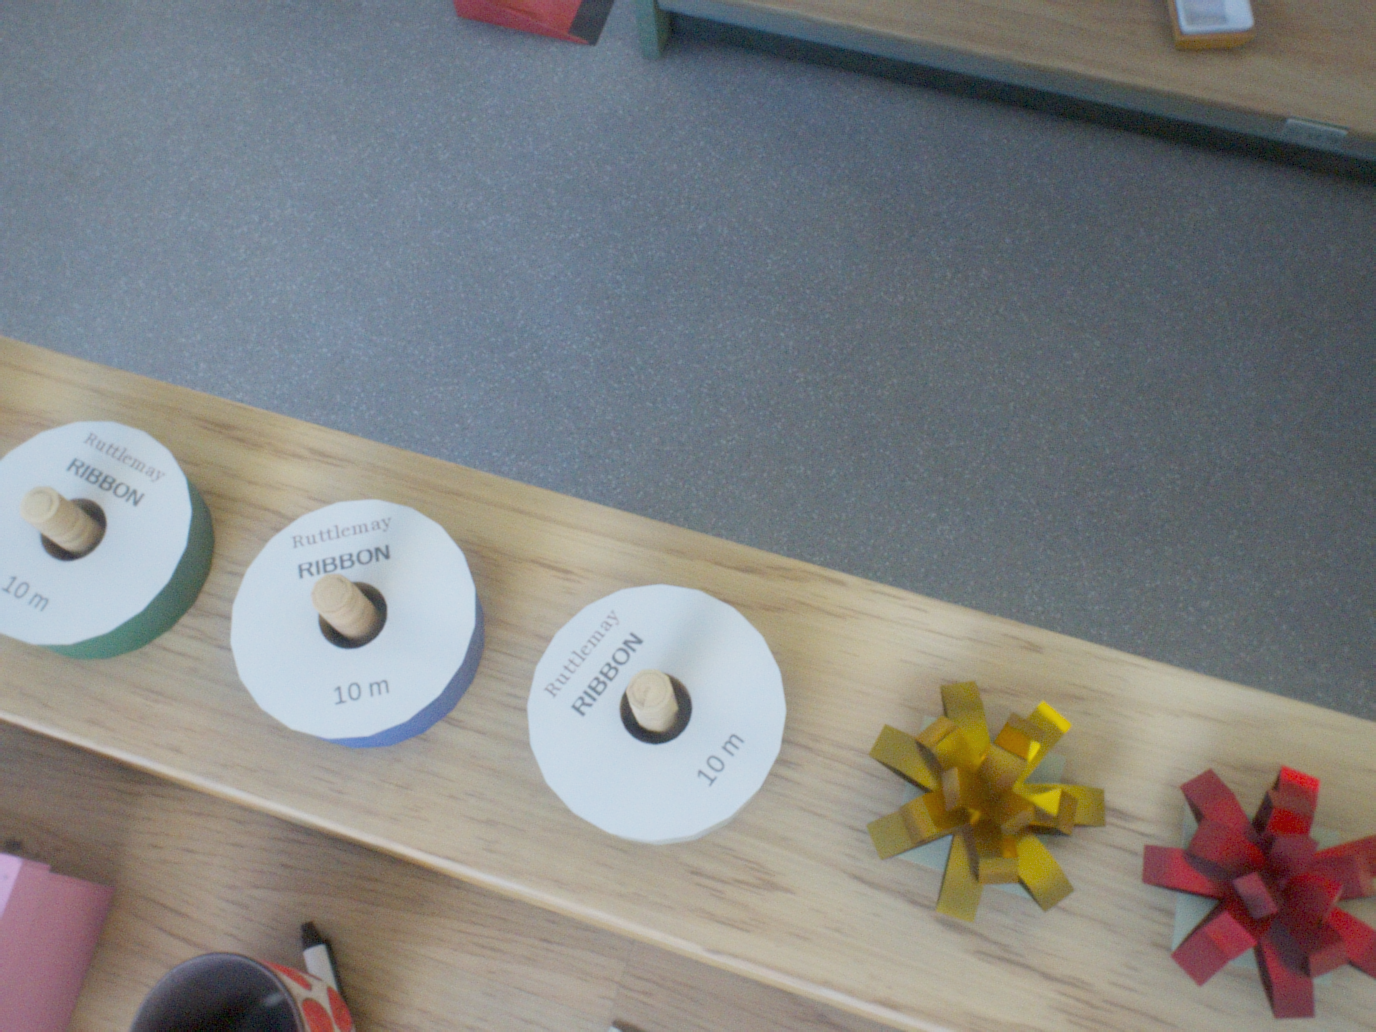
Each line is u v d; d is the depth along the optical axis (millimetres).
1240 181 1849
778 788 390
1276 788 373
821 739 394
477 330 1841
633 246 1874
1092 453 1717
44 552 406
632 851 386
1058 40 1786
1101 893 373
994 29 1799
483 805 394
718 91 1962
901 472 1724
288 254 1906
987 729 379
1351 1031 357
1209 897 367
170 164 1977
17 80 2054
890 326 1802
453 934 684
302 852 704
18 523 410
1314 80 1737
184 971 618
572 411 1786
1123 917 371
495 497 429
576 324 1834
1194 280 1798
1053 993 365
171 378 1845
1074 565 1664
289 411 1814
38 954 642
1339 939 342
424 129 1971
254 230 1925
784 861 382
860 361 1786
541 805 392
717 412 1772
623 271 1860
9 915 607
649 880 383
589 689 380
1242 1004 361
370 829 393
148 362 1856
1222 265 1803
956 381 1766
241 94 2017
